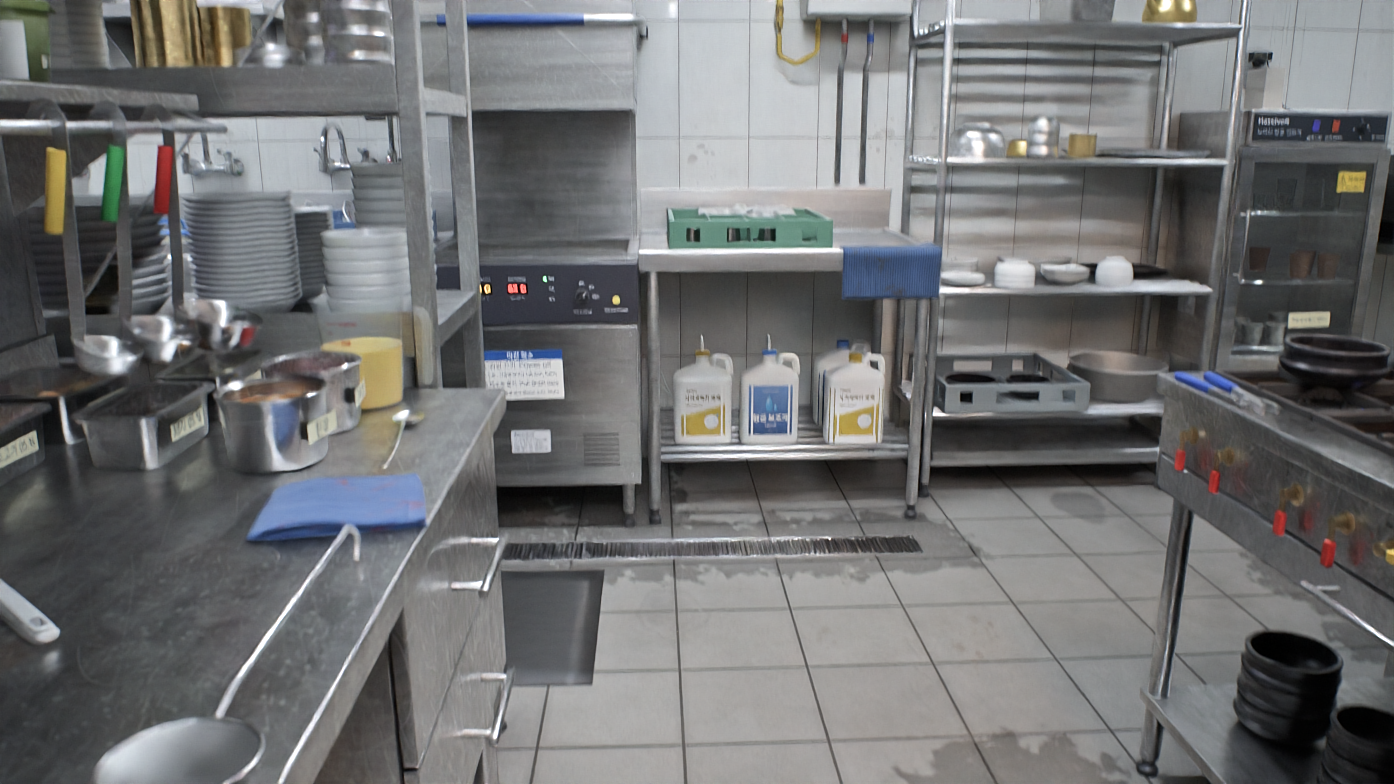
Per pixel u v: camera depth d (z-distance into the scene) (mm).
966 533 3127
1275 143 3237
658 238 3480
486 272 2930
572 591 2728
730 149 3598
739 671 2327
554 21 2709
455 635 1140
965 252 3728
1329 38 3582
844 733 2082
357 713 931
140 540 919
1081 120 3622
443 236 3583
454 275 2928
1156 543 3039
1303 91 3627
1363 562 1276
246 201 1472
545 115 3446
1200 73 3596
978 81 3573
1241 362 3422
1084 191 3688
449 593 1111
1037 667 2335
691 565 2903
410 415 1315
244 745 596
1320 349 1673
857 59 3537
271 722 632
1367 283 3369
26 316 1388
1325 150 3248
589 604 2652
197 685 675
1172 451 1765
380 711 932
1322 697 1670
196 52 1533
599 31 2786
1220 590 2720
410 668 928
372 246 1505
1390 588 1227
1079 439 3666
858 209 3651
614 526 3193
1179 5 3139
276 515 949
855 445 3297
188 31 1512
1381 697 1869
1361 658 2352
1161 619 1852
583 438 3075
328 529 927
